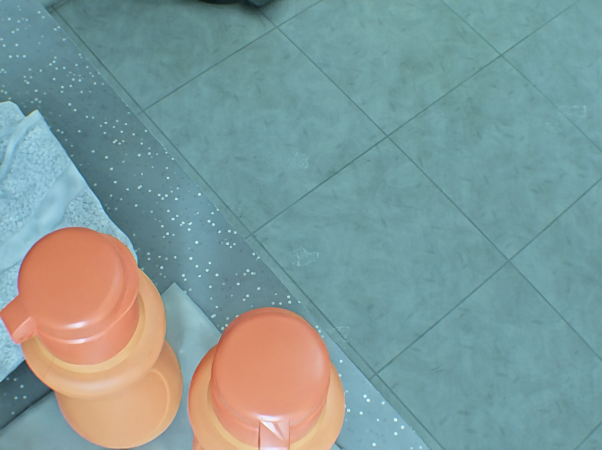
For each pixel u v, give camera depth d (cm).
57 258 35.8
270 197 161.9
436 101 173.9
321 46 177.5
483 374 150.3
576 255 161.6
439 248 160.1
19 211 54.1
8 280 51.6
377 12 182.6
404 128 170.5
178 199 59.0
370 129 169.8
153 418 47.5
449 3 185.3
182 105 169.1
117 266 36.0
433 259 159.0
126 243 54.0
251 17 179.5
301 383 34.5
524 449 145.0
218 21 178.5
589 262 161.1
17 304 35.5
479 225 162.7
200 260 57.3
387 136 169.4
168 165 60.1
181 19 178.1
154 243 57.5
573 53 182.4
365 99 172.7
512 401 148.6
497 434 145.9
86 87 62.3
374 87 174.1
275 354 34.7
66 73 62.8
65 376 39.1
